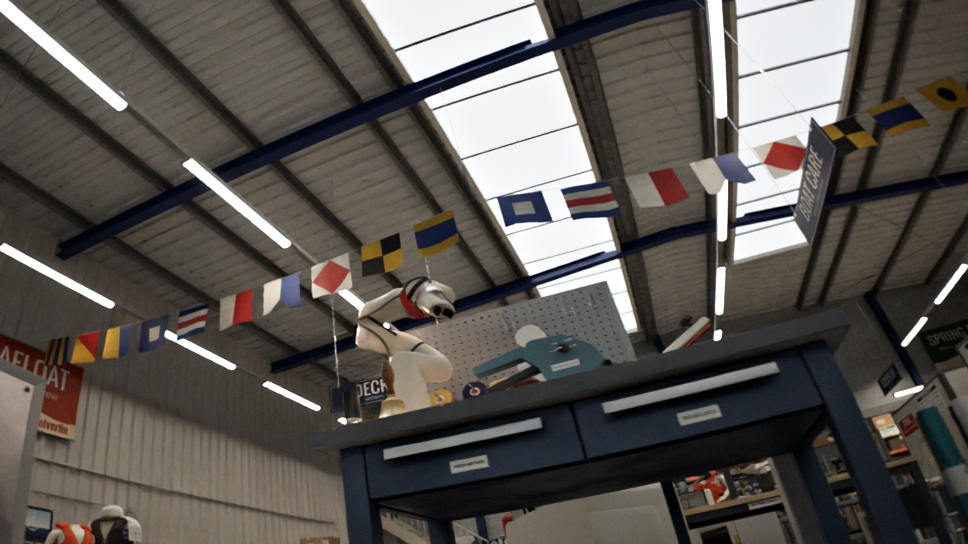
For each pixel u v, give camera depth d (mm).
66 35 5198
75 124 6029
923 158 8453
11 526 645
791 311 13453
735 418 987
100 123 6271
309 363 12059
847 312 12919
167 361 9043
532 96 6999
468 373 1791
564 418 1101
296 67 6204
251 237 8535
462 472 1119
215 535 8555
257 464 10175
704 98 7402
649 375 1043
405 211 8684
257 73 6143
